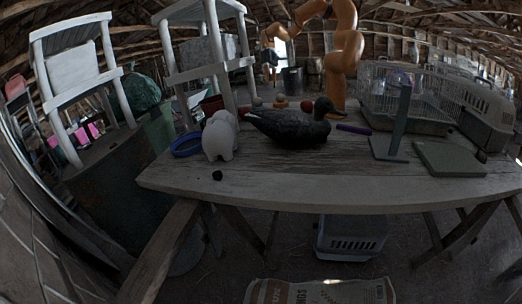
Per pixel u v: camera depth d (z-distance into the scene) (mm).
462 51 2685
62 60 281
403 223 950
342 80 658
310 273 857
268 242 788
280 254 1003
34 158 837
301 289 607
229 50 711
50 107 266
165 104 1159
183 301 747
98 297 326
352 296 519
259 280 709
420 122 509
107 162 481
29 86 1090
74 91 356
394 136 413
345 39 520
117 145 546
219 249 983
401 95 343
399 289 588
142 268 301
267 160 553
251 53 5784
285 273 886
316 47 5096
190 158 637
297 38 5071
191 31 5192
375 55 4587
